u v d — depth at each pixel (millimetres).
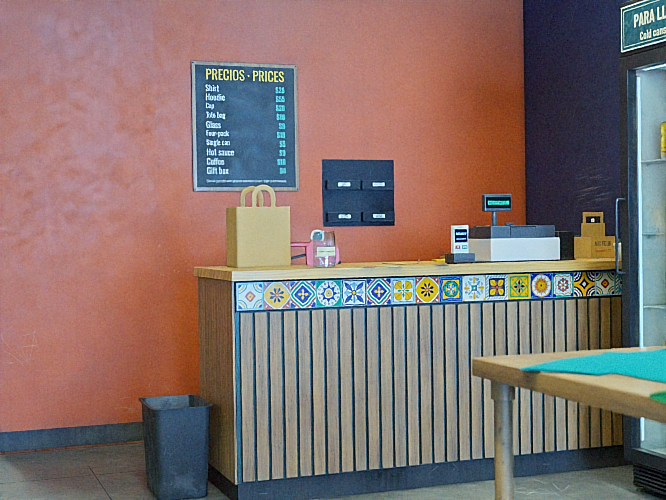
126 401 5612
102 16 5554
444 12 6246
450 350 4533
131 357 5620
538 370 2107
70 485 4641
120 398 5601
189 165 5721
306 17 5947
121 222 5596
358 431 4388
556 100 6107
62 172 5488
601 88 5695
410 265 4498
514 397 2317
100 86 5553
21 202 5418
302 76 5941
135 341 5627
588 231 5227
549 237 4950
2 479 4777
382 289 4425
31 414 5443
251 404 4226
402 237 6163
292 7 5918
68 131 5497
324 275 4303
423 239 6210
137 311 5629
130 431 5621
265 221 4597
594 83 5754
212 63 5749
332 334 4344
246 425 4220
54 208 5476
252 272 4197
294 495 4304
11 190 5401
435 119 6231
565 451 4749
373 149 6095
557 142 6106
